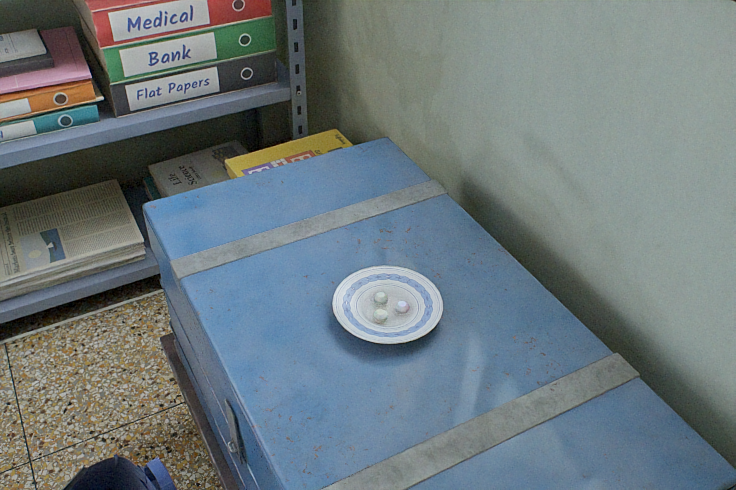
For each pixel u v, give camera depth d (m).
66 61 1.434
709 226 0.856
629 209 0.965
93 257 1.633
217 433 1.121
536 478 0.744
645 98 0.884
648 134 0.897
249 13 1.476
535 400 0.818
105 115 1.480
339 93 1.696
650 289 0.975
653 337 0.997
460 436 0.780
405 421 0.795
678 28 0.812
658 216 0.923
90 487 1.047
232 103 1.538
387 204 1.095
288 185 1.131
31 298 1.597
